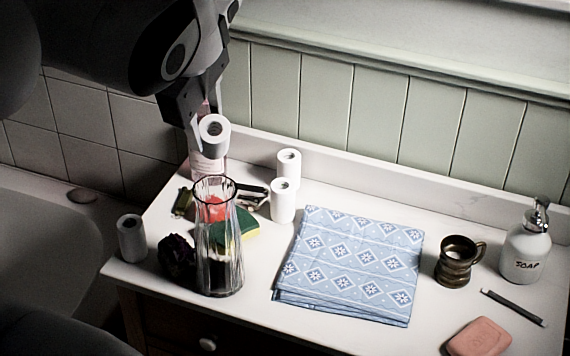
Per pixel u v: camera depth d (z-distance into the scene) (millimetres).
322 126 1342
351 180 1361
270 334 1146
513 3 1083
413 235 1260
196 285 1194
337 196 1364
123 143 1576
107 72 695
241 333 1214
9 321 643
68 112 1579
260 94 1349
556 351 1109
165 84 719
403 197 1340
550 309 1170
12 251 1843
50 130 1641
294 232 1290
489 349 1078
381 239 1258
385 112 1272
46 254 1804
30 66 506
